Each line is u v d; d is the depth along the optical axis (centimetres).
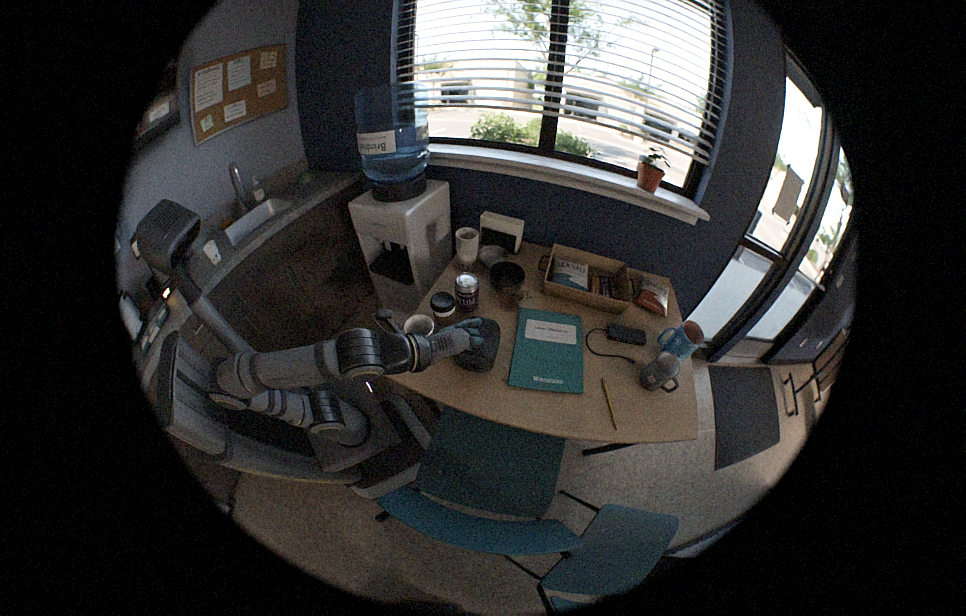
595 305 67.5
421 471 46.6
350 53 71.1
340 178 109.2
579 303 69.6
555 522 26.6
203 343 35.2
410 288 94.6
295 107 96.4
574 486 65.7
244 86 52.0
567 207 90.7
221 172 62.3
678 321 62.7
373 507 50.2
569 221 94.0
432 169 100.4
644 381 45.4
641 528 21.0
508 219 85.2
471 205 105.5
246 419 20.1
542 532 22.1
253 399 20.0
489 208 103.4
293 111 96.4
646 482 57.0
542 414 43.2
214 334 21.5
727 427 62.0
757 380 78.1
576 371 51.1
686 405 38.2
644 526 21.2
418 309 66.2
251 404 19.0
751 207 53.1
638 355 54.2
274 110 81.0
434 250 98.0
